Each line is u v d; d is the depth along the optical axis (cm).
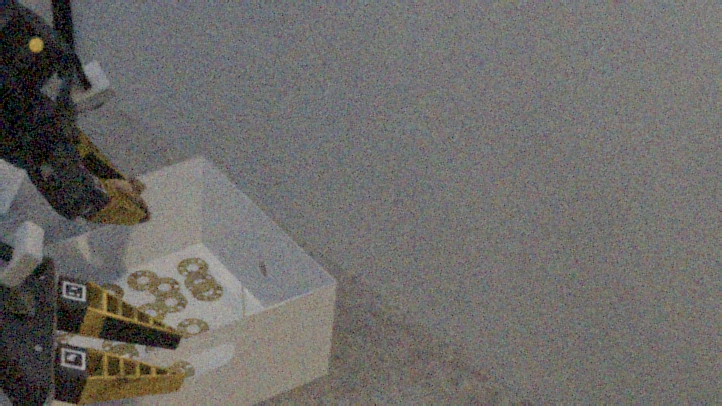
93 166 123.3
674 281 104.8
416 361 131.5
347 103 130.4
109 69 168.5
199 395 123.4
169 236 144.7
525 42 107.5
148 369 97.2
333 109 132.7
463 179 120.7
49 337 94.6
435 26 115.5
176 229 144.6
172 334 100.6
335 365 131.7
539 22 105.4
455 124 118.5
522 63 108.7
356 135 131.3
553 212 112.9
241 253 139.1
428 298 132.5
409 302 135.5
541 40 106.0
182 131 159.6
